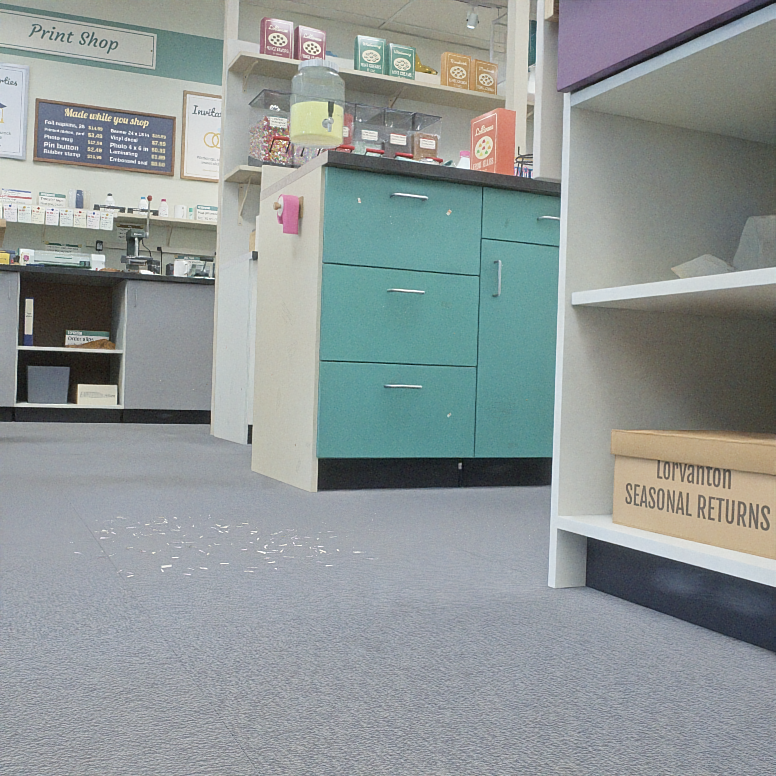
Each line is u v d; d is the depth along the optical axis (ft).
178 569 4.694
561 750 2.495
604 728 2.666
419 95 16.294
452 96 16.288
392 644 3.475
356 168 8.174
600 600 4.300
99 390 18.271
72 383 19.724
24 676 2.949
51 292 19.514
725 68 3.885
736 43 3.597
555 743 2.544
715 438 3.787
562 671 3.201
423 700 2.865
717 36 3.602
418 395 8.451
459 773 2.328
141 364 18.318
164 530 5.862
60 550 5.076
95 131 19.784
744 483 3.631
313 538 5.757
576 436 4.565
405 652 3.376
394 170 8.203
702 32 3.779
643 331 4.717
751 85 4.086
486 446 8.746
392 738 2.548
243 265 13.922
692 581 3.914
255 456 9.745
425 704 2.830
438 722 2.681
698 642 3.615
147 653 3.252
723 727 2.693
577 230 4.543
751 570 3.381
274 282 9.283
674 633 3.743
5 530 5.642
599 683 3.079
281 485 8.570
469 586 4.522
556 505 4.538
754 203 5.004
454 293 8.577
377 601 4.153
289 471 8.685
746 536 3.614
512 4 11.191
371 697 2.878
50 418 17.883
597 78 4.288
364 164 8.087
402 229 8.354
